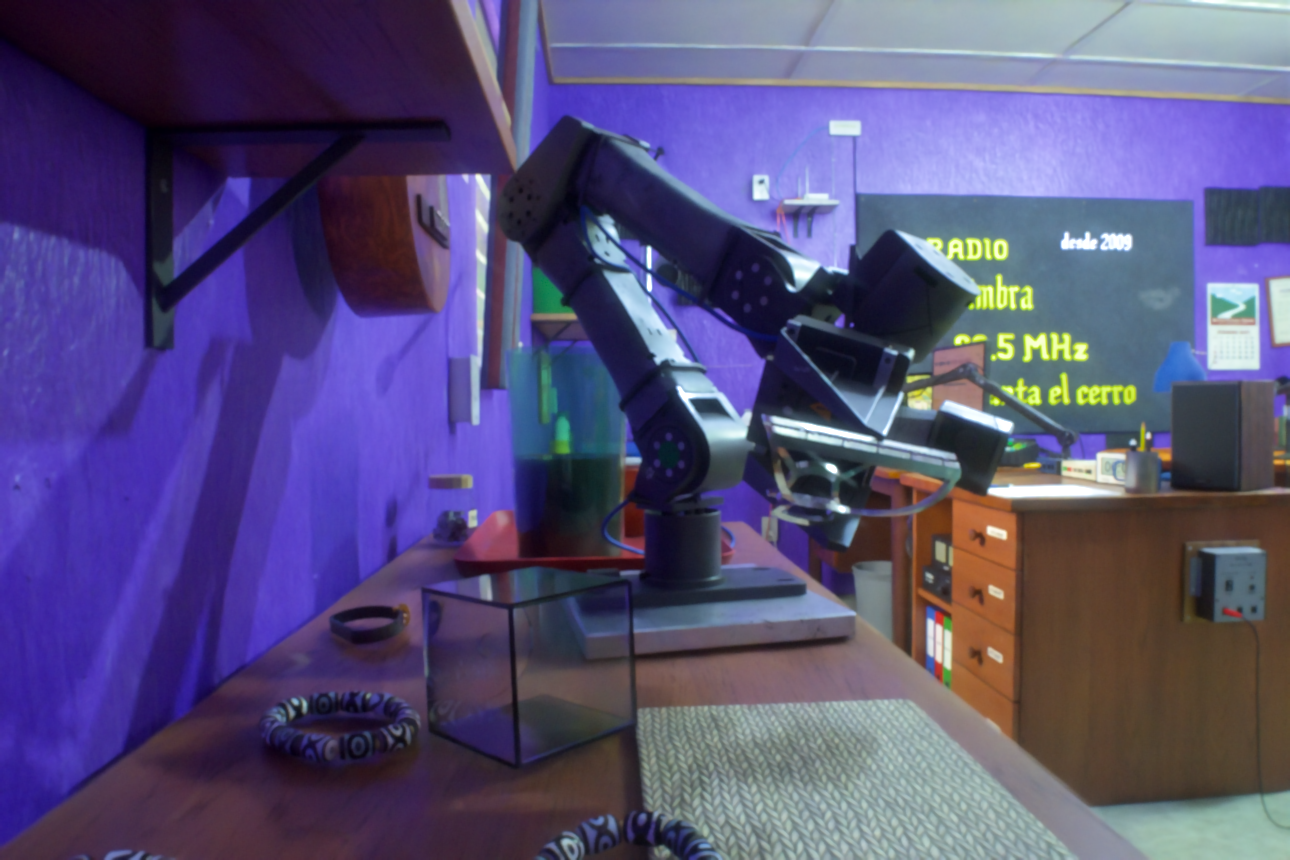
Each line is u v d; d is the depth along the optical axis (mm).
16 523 355
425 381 1224
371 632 595
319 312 763
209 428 543
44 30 335
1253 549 1905
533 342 3087
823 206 4073
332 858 310
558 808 352
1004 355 4257
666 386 644
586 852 304
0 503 345
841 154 4221
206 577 535
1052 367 4276
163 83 398
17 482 356
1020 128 4258
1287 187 4307
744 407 4235
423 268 708
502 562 803
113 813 341
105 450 425
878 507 3610
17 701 351
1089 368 4285
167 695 481
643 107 4170
